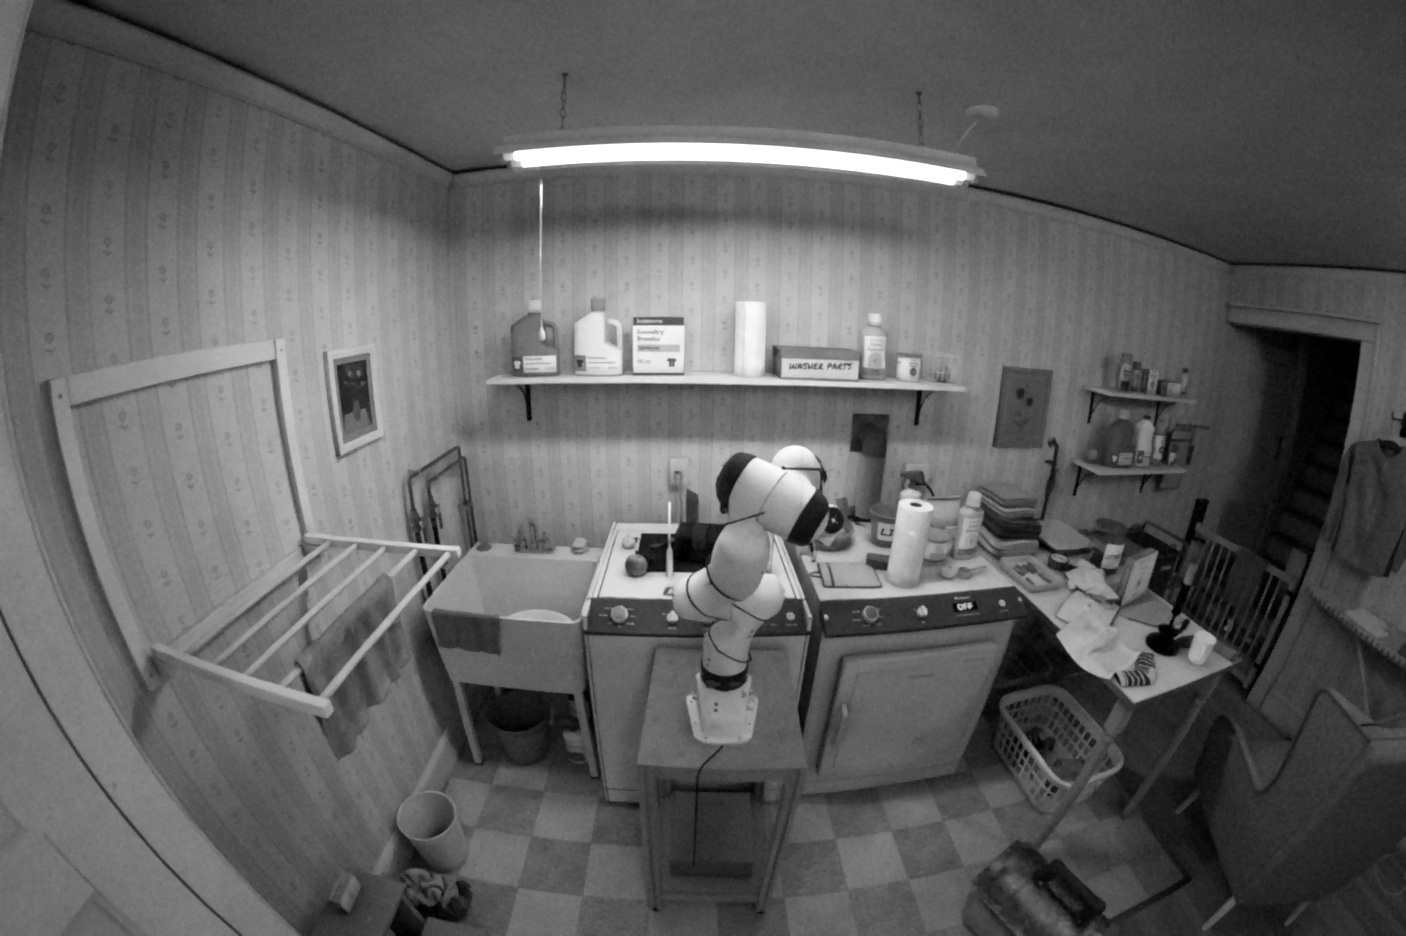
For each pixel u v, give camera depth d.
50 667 0.166
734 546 0.862
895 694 1.466
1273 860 0.483
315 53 0.691
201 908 0.221
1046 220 1.804
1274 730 1.239
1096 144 1.044
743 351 1.816
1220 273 1.804
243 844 0.630
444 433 1.936
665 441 2.088
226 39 0.519
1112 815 1.254
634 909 1.215
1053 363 1.981
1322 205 0.689
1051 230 1.815
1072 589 1.529
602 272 1.906
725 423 2.067
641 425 2.070
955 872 1.238
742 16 0.777
